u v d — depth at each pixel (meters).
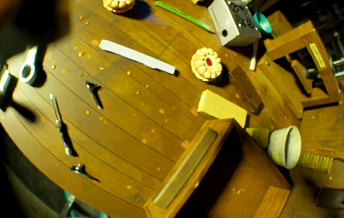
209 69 0.288
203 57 0.290
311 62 3.057
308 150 0.356
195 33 0.328
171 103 0.279
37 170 0.694
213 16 0.352
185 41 0.313
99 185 0.204
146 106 0.259
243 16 0.323
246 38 0.333
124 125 0.239
